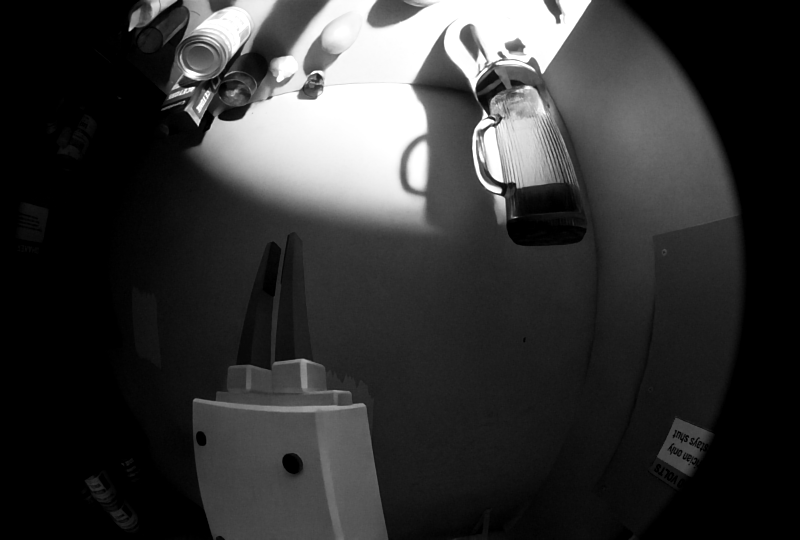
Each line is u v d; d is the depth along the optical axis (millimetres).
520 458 313
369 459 62
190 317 355
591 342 318
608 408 214
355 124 357
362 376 337
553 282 330
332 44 199
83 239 277
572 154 337
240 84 274
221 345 349
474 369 330
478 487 313
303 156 357
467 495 313
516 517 294
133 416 358
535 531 194
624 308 234
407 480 323
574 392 315
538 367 324
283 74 274
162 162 384
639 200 175
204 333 352
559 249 331
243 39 156
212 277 355
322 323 343
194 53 110
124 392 363
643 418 90
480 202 341
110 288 381
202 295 355
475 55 178
